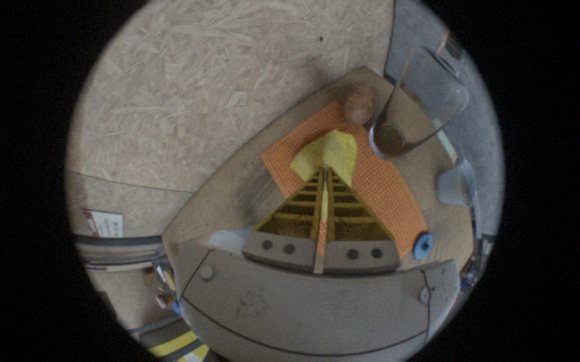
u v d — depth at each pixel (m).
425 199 0.141
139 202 0.188
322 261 0.187
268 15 0.078
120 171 0.108
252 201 0.246
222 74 0.129
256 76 0.159
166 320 0.246
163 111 0.115
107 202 0.101
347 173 0.181
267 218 0.067
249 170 0.260
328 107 0.224
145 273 0.640
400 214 0.155
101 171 0.068
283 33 0.110
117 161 0.094
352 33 0.128
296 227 0.067
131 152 0.111
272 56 0.139
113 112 0.051
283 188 0.227
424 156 0.151
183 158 0.204
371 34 0.130
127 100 0.061
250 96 0.186
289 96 0.228
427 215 0.135
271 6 0.066
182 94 0.117
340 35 0.131
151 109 0.099
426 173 0.146
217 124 0.195
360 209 0.064
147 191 0.190
